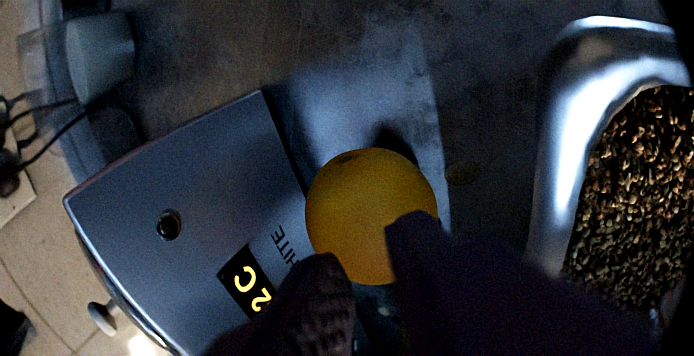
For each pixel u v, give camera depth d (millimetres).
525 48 88
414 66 119
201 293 111
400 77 125
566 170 50
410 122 134
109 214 80
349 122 152
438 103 122
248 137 142
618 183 65
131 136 316
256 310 134
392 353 273
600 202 74
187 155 112
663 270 54
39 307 179
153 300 90
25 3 142
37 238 202
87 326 240
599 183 75
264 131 152
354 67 134
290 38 142
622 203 66
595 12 59
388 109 137
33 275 185
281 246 157
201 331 107
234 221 131
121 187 86
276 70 158
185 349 97
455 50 105
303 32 136
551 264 63
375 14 114
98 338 249
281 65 154
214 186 123
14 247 165
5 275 141
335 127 158
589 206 79
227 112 131
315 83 150
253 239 140
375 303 230
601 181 70
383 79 130
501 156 118
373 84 134
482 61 101
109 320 143
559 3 68
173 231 101
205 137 120
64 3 192
